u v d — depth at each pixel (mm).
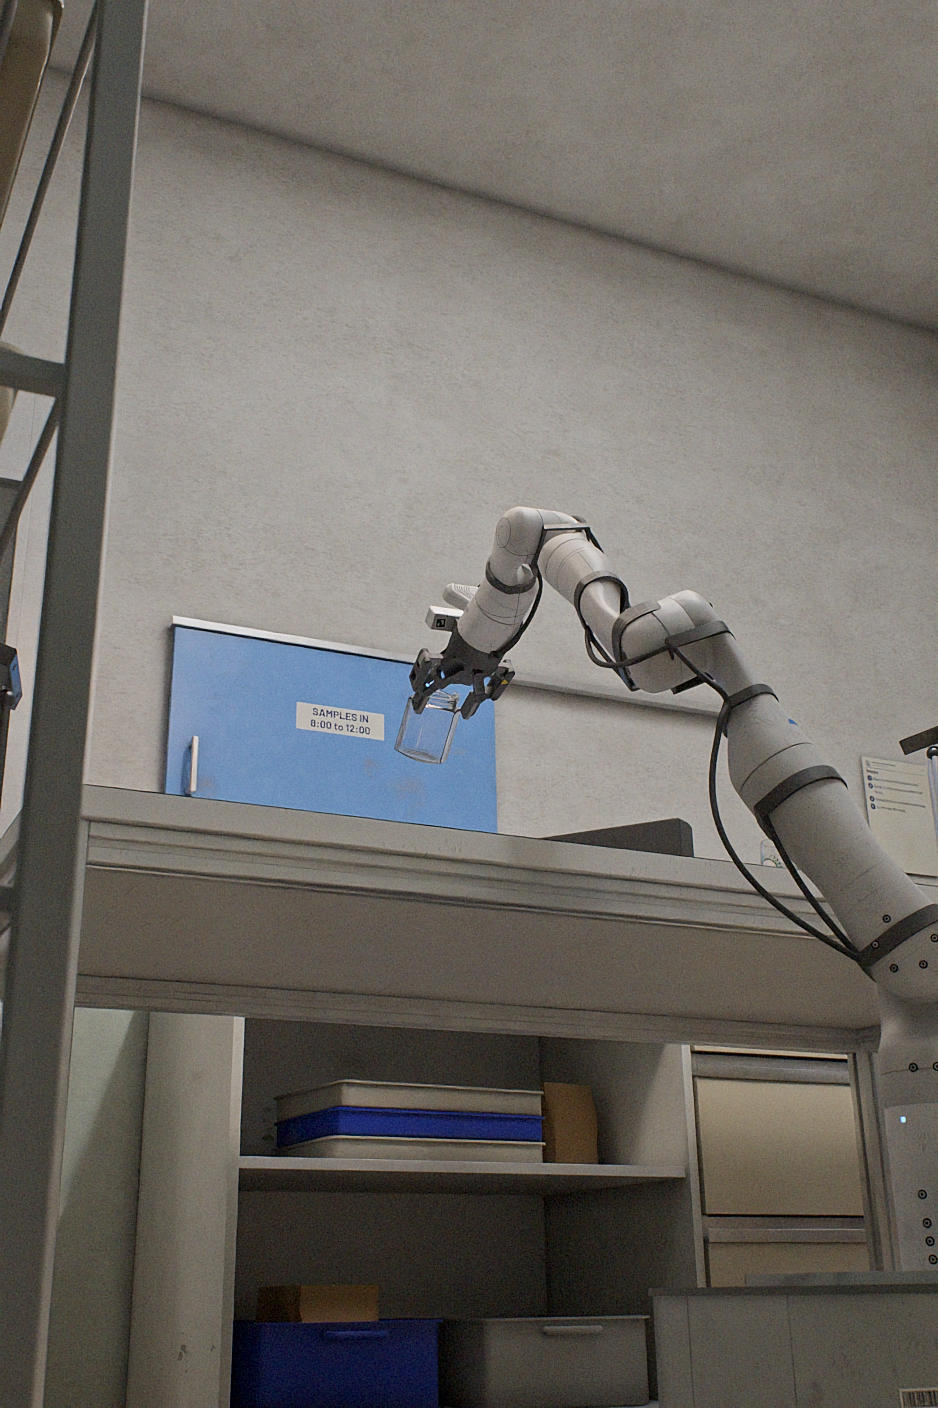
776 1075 2801
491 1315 2904
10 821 2796
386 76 3637
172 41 3527
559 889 1682
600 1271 2891
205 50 3554
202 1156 2472
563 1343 2533
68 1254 2734
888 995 1475
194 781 3067
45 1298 1314
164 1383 2482
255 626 3323
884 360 4498
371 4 3433
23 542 2990
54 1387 2651
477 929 1940
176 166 3656
